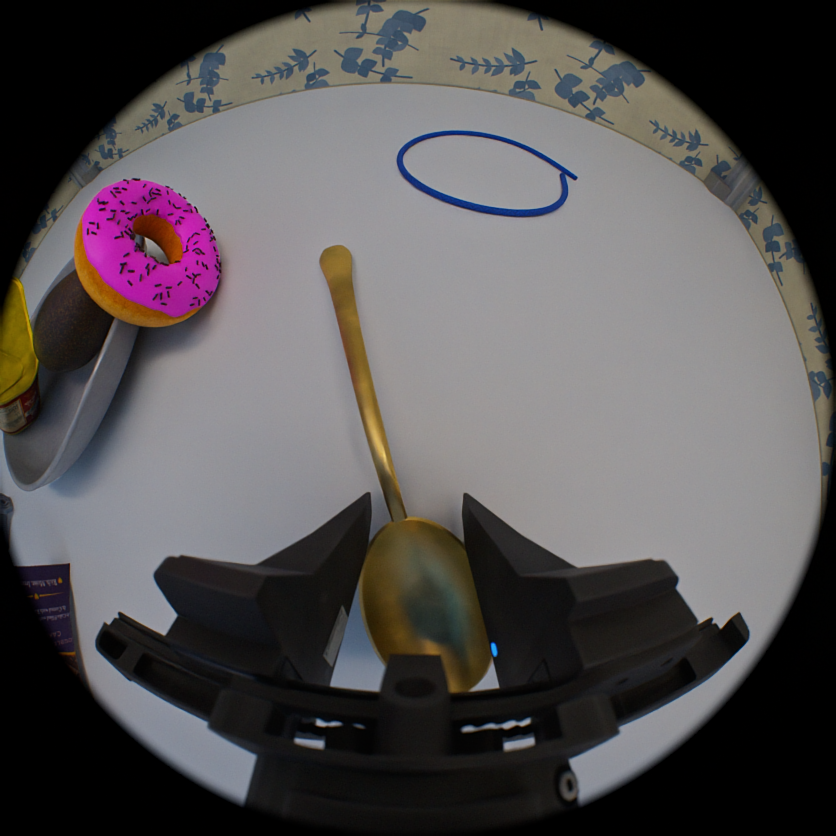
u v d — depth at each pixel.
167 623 0.110
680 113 0.164
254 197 0.187
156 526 0.125
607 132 0.256
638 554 0.124
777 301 0.189
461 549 0.112
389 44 0.201
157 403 0.143
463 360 0.149
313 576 0.066
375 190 0.184
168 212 0.115
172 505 0.128
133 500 0.128
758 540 0.119
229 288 0.162
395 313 0.155
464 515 0.116
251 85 0.245
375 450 0.111
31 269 0.215
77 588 0.106
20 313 0.077
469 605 0.113
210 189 0.197
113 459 0.133
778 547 0.114
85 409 0.097
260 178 0.196
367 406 0.114
